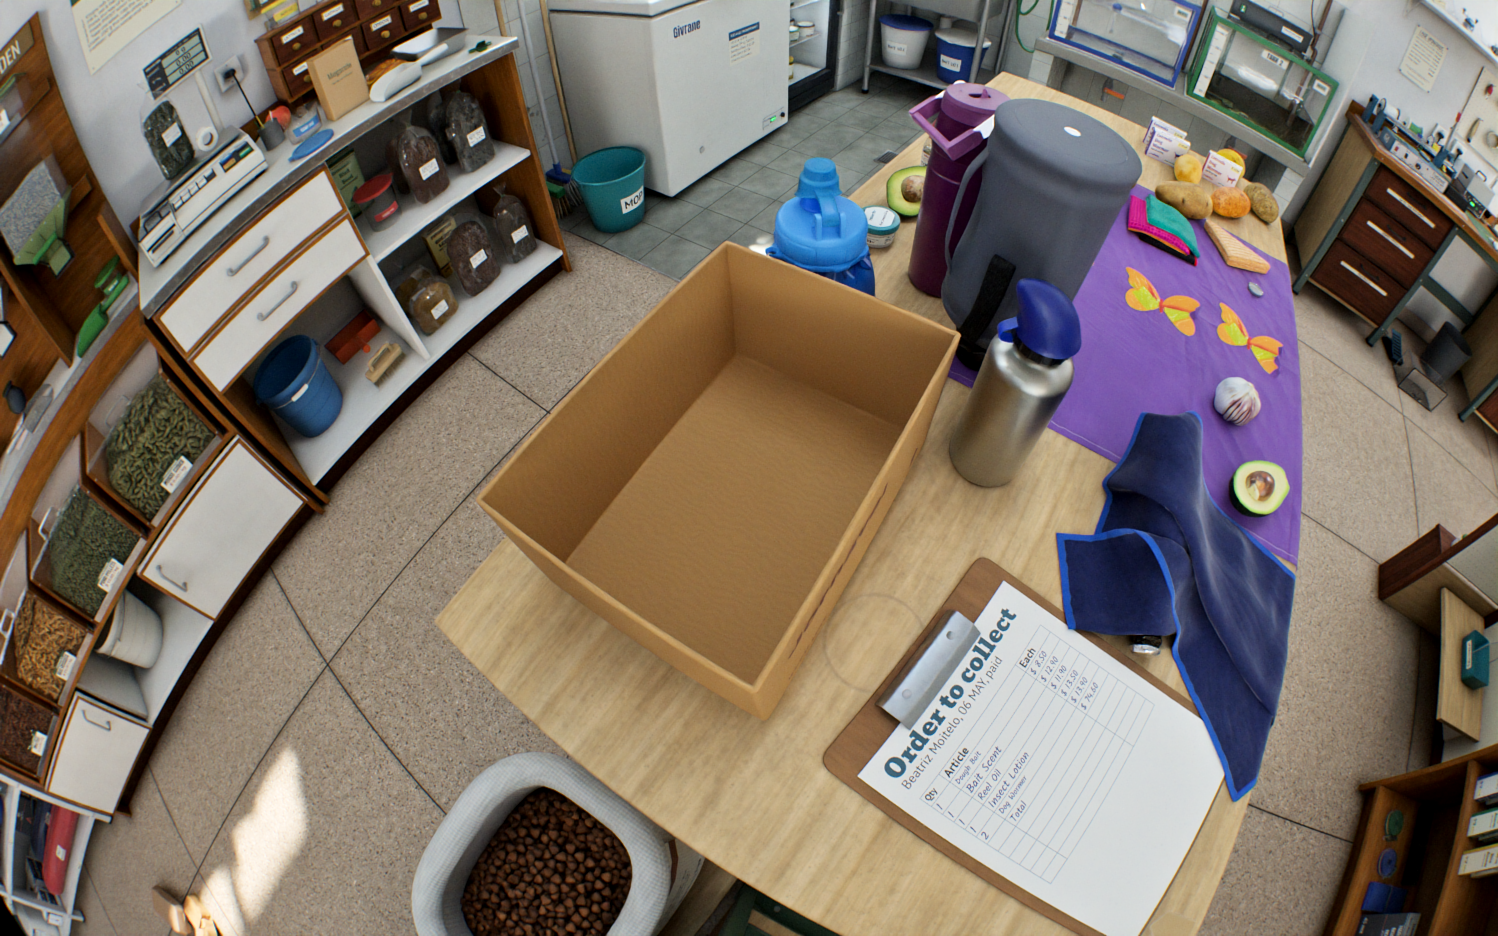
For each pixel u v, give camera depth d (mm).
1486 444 1743
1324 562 1385
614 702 403
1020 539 501
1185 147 930
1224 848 324
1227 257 779
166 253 685
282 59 871
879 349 493
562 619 438
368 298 1562
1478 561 929
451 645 1179
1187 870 318
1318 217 2061
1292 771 1019
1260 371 646
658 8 1535
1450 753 844
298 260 991
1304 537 1440
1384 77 1529
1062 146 379
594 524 484
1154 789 362
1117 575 471
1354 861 789
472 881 526
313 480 1281
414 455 1479
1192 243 765
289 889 687
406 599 1229
